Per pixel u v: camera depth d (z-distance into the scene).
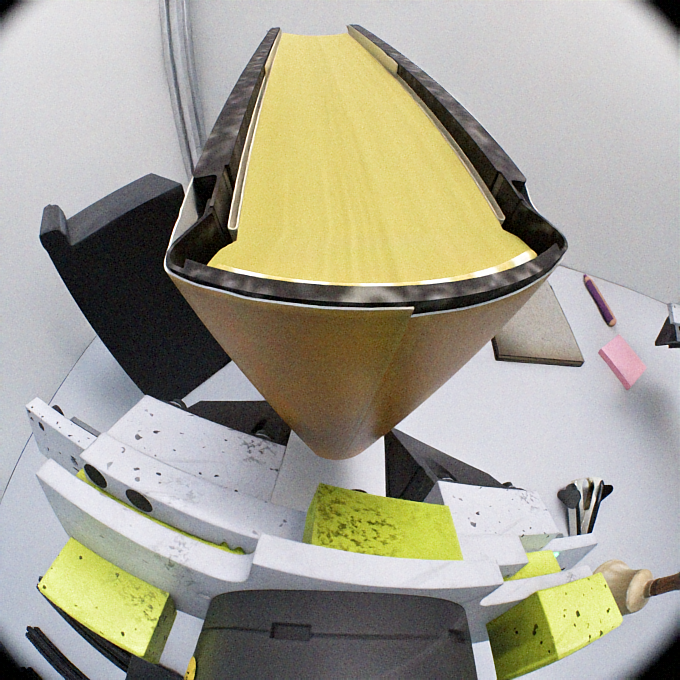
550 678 0.080
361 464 0.263
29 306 0.256
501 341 0.339
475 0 0.200
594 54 0.179
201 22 0.292
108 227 0.168
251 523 0.050
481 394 0.305
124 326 0.218
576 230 0.412
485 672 0.110
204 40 0.322
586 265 0.448
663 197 0.273
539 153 0.350
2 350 0.217
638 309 0.390
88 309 0.184
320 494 0.051
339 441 0.094
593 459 0.232
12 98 0.119
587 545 0.064
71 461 0.061
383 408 0.051
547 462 0.242
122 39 0.221
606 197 0.342
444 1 0.218
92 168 0.300
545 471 0.236
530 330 0.349
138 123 0.347
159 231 0.204
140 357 0.245
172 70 0.342
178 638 0.140
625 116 0.225
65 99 0.199
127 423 0.062
